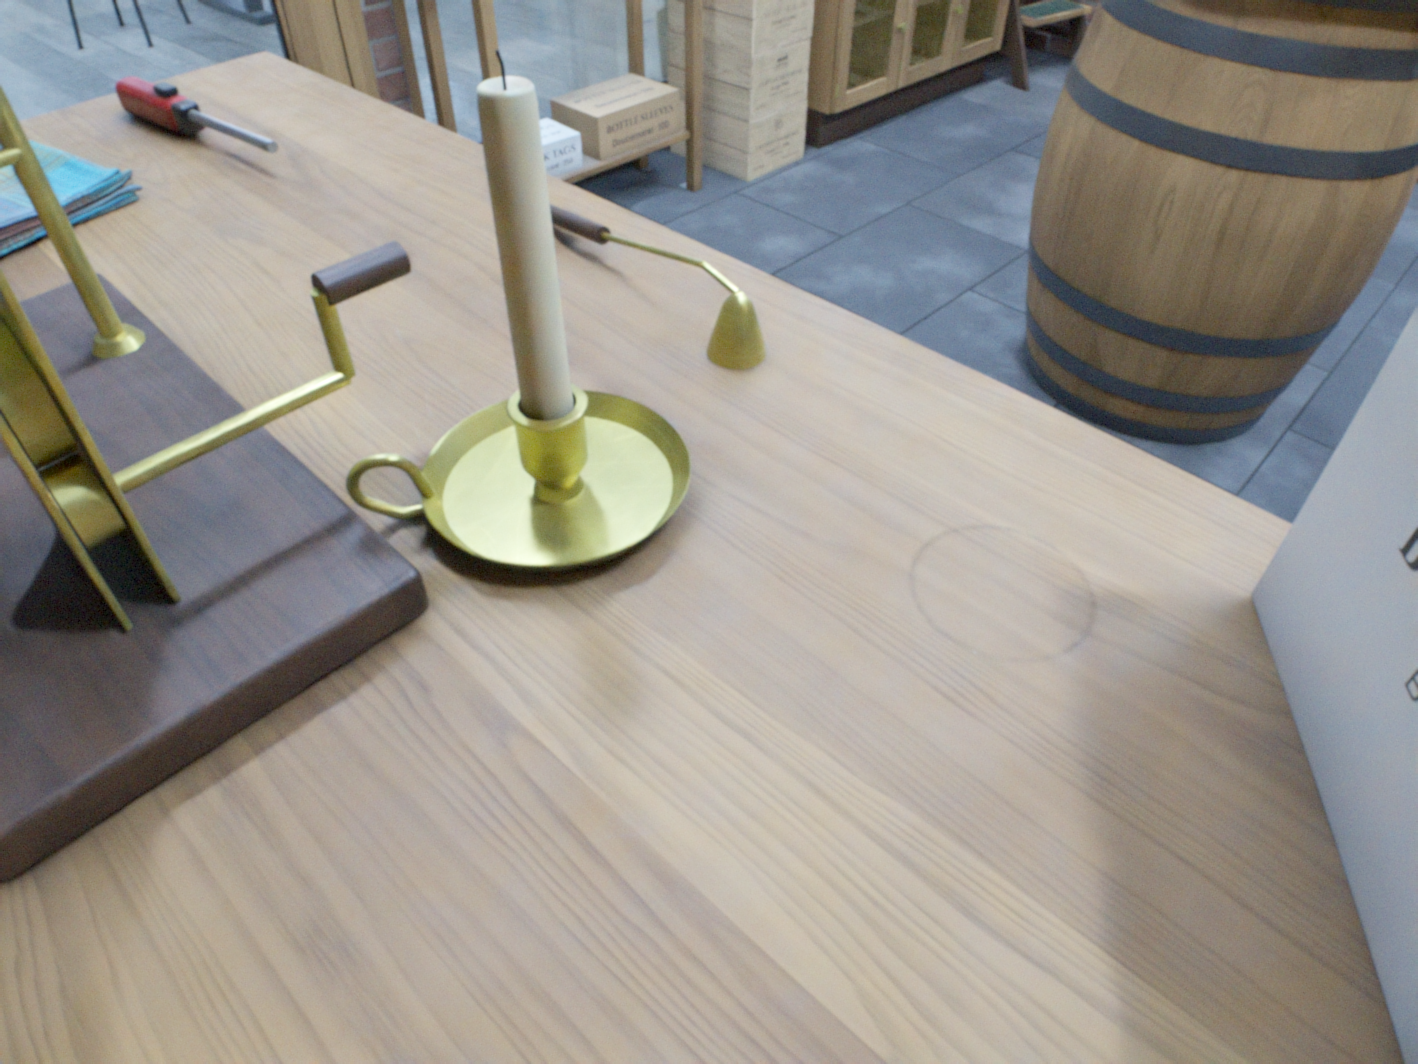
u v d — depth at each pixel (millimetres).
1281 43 1346
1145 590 380
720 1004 263
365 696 340
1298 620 337
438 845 298
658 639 360
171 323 527
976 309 2268
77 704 306
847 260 2441
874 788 314
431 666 350
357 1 2010
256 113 774
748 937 277
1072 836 301
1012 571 387
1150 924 279
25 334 258
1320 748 313
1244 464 1846
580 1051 253
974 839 300
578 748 325
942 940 276
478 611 370
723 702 339
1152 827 303
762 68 2595
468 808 307
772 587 380
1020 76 3415
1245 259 1533
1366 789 284
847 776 317
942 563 391
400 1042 254
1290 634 342
